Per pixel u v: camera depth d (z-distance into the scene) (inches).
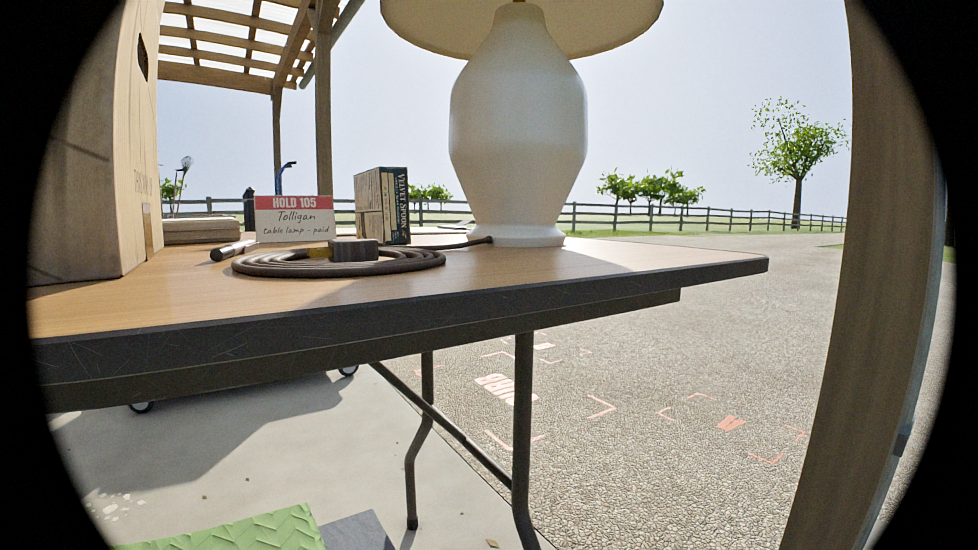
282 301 6.85
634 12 19.89
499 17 17.96
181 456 46.98
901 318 13.79
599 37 22.62
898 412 13.85
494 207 18.27
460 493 43.69
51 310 5.70
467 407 63.78
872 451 14.71
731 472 46.30
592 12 22.31
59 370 4.34
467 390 69.88
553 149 16.86
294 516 26.37
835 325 16.03
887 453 14.14
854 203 15.02
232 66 187.17
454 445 53.19
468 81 17.06
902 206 13.45
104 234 8.53
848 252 15.40
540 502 42.37
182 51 156.08
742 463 47.95
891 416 14.10
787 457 48.42
